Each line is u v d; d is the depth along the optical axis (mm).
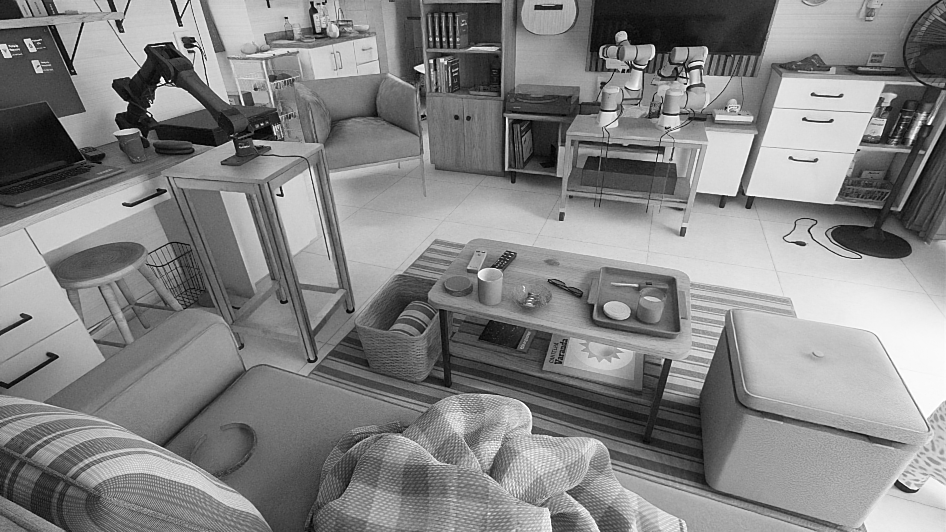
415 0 5522
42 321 1376
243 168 1504
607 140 2505
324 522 733
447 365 1635
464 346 1643
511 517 682
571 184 2777
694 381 1691
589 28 2972
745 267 2350
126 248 1747
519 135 3163
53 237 1366
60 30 1686
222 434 1011
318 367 1802
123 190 1528
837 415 1057
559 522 767
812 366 1176
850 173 2782
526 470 770
